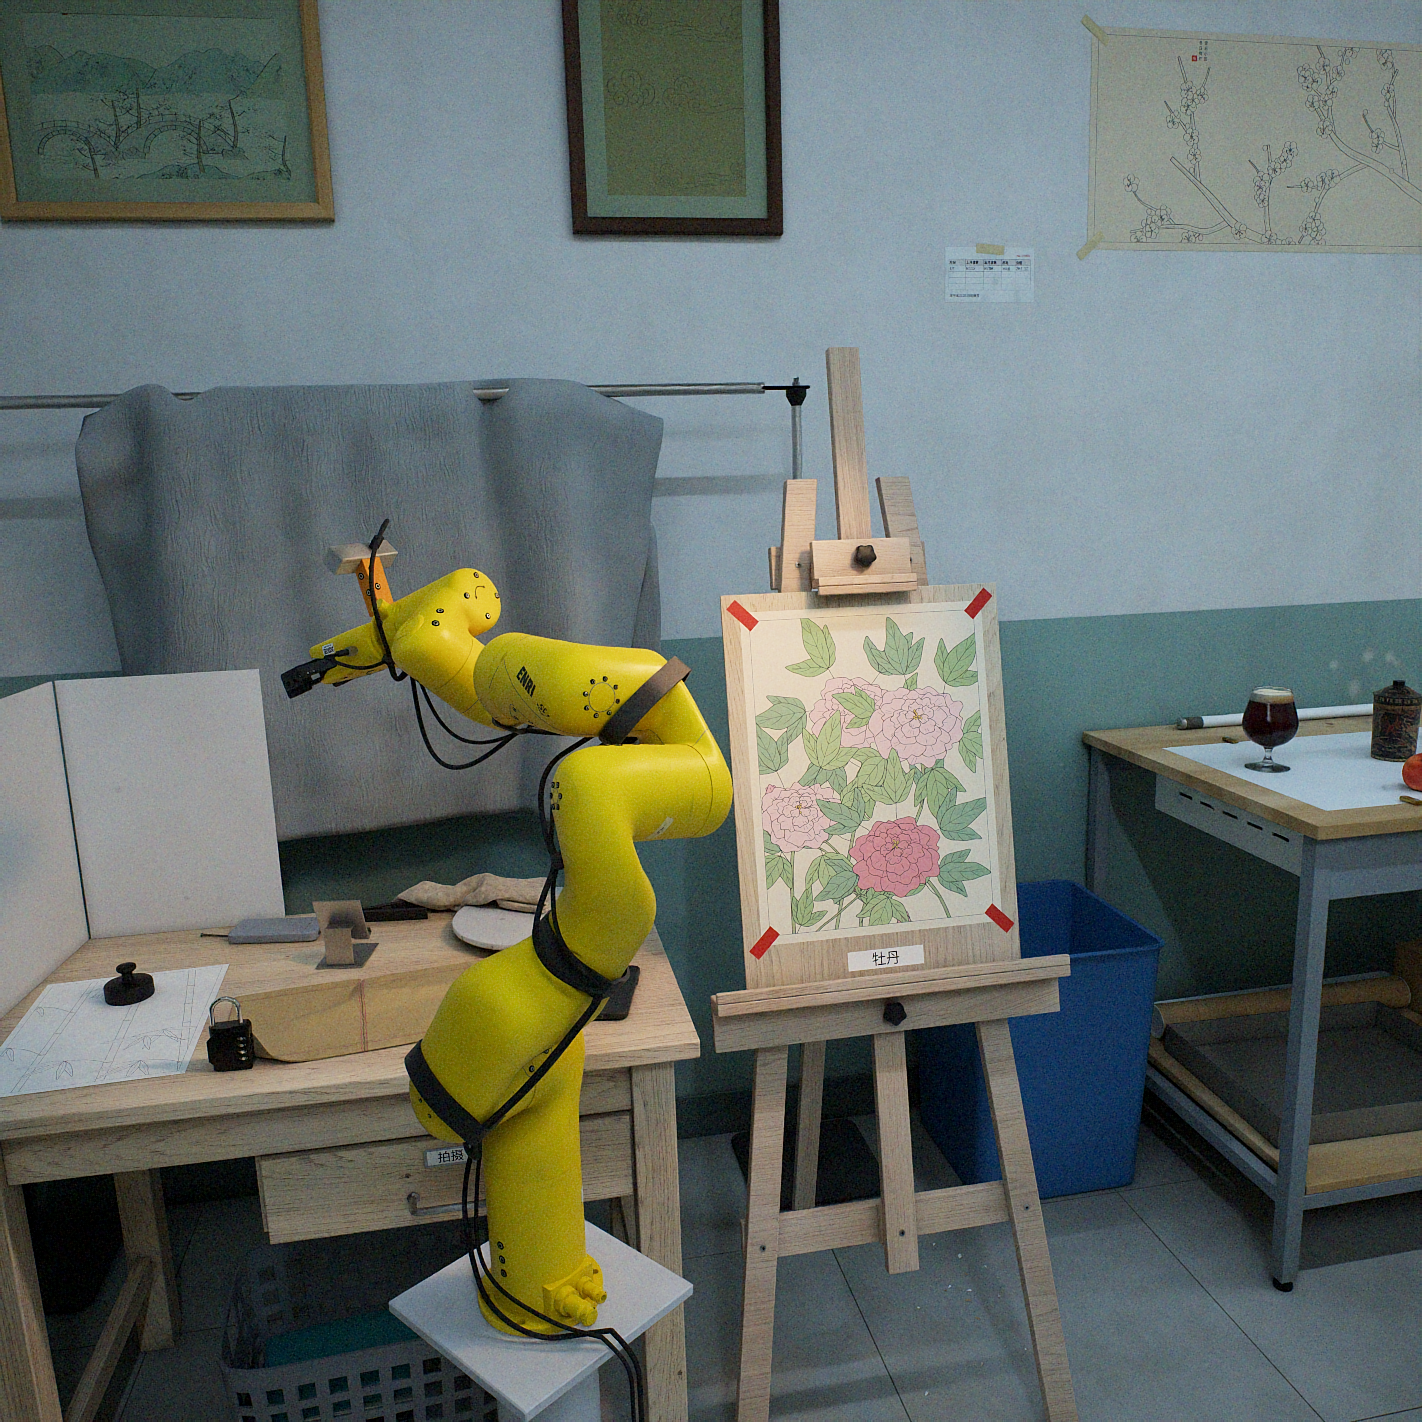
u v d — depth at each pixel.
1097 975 2.150
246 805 1.830
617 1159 1.479
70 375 2.009
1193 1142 2.417
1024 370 2.332
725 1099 2.496
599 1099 1.469
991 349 2.311
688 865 2.389
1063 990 2.143
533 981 0.962
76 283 1.985
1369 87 2.359
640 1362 1.857
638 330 2.176
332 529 1.944
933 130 2.211
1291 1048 1.895
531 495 1.991
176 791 1.806
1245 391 2.431
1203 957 2.668
